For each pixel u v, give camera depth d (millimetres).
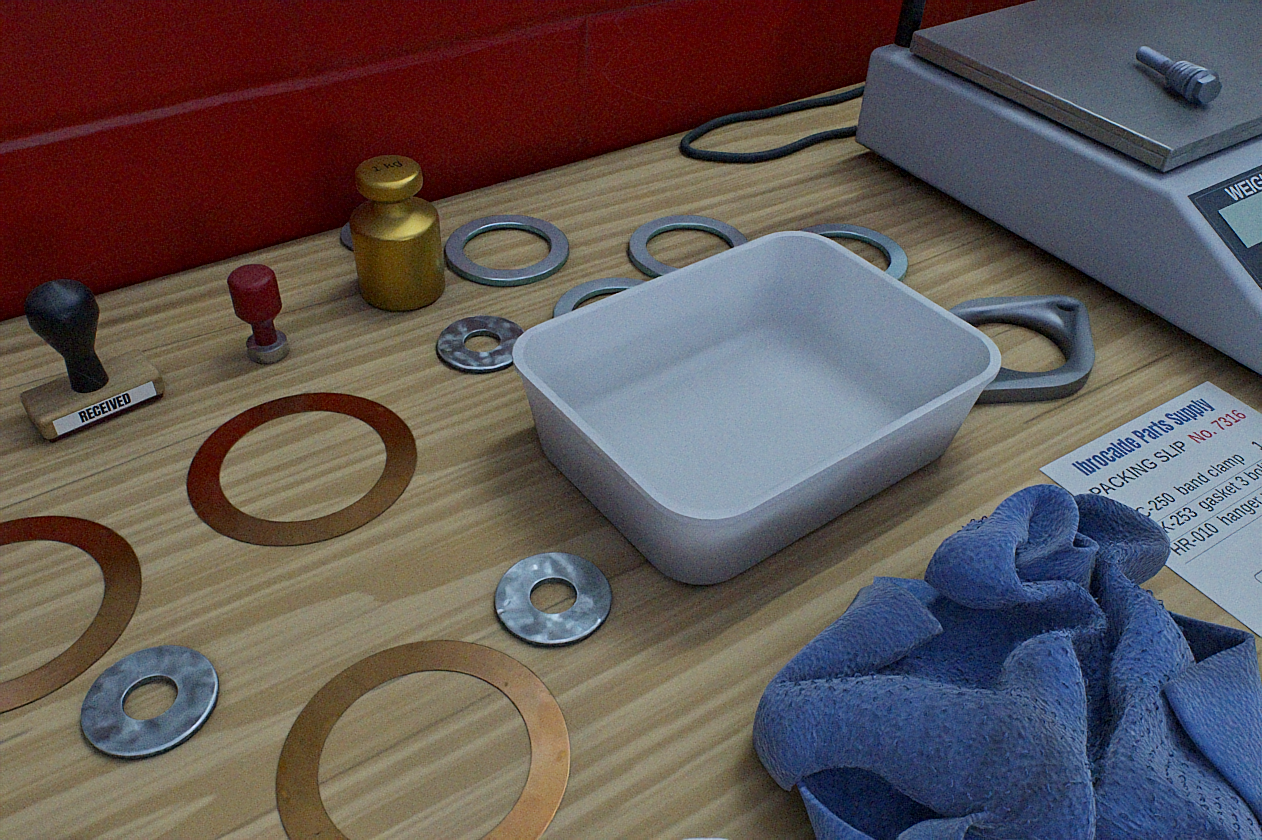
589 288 640
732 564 459
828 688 376
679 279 555
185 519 494
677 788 397
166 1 566
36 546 478
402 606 459
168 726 407
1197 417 571
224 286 639
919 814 389
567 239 691
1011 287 664
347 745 407
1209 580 483
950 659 443
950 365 538
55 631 443
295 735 409
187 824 381
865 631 417
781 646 449
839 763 370
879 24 879
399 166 590
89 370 529
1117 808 343
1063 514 444
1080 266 653
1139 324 637
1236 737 376
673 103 803
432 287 624
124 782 393
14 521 489
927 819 388
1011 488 526
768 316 610
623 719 419
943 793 353
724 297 581
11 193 577
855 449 455
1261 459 547
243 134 631
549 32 708
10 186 575
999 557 414
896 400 567
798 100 865
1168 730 379
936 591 465
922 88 709
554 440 502
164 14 569
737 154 775
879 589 440
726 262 570
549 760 404
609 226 705
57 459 521
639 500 447
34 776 393
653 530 451
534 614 453
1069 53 690
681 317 568
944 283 665
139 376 545
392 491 511
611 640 448
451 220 705
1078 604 424
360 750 406
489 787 396
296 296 633
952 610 459
